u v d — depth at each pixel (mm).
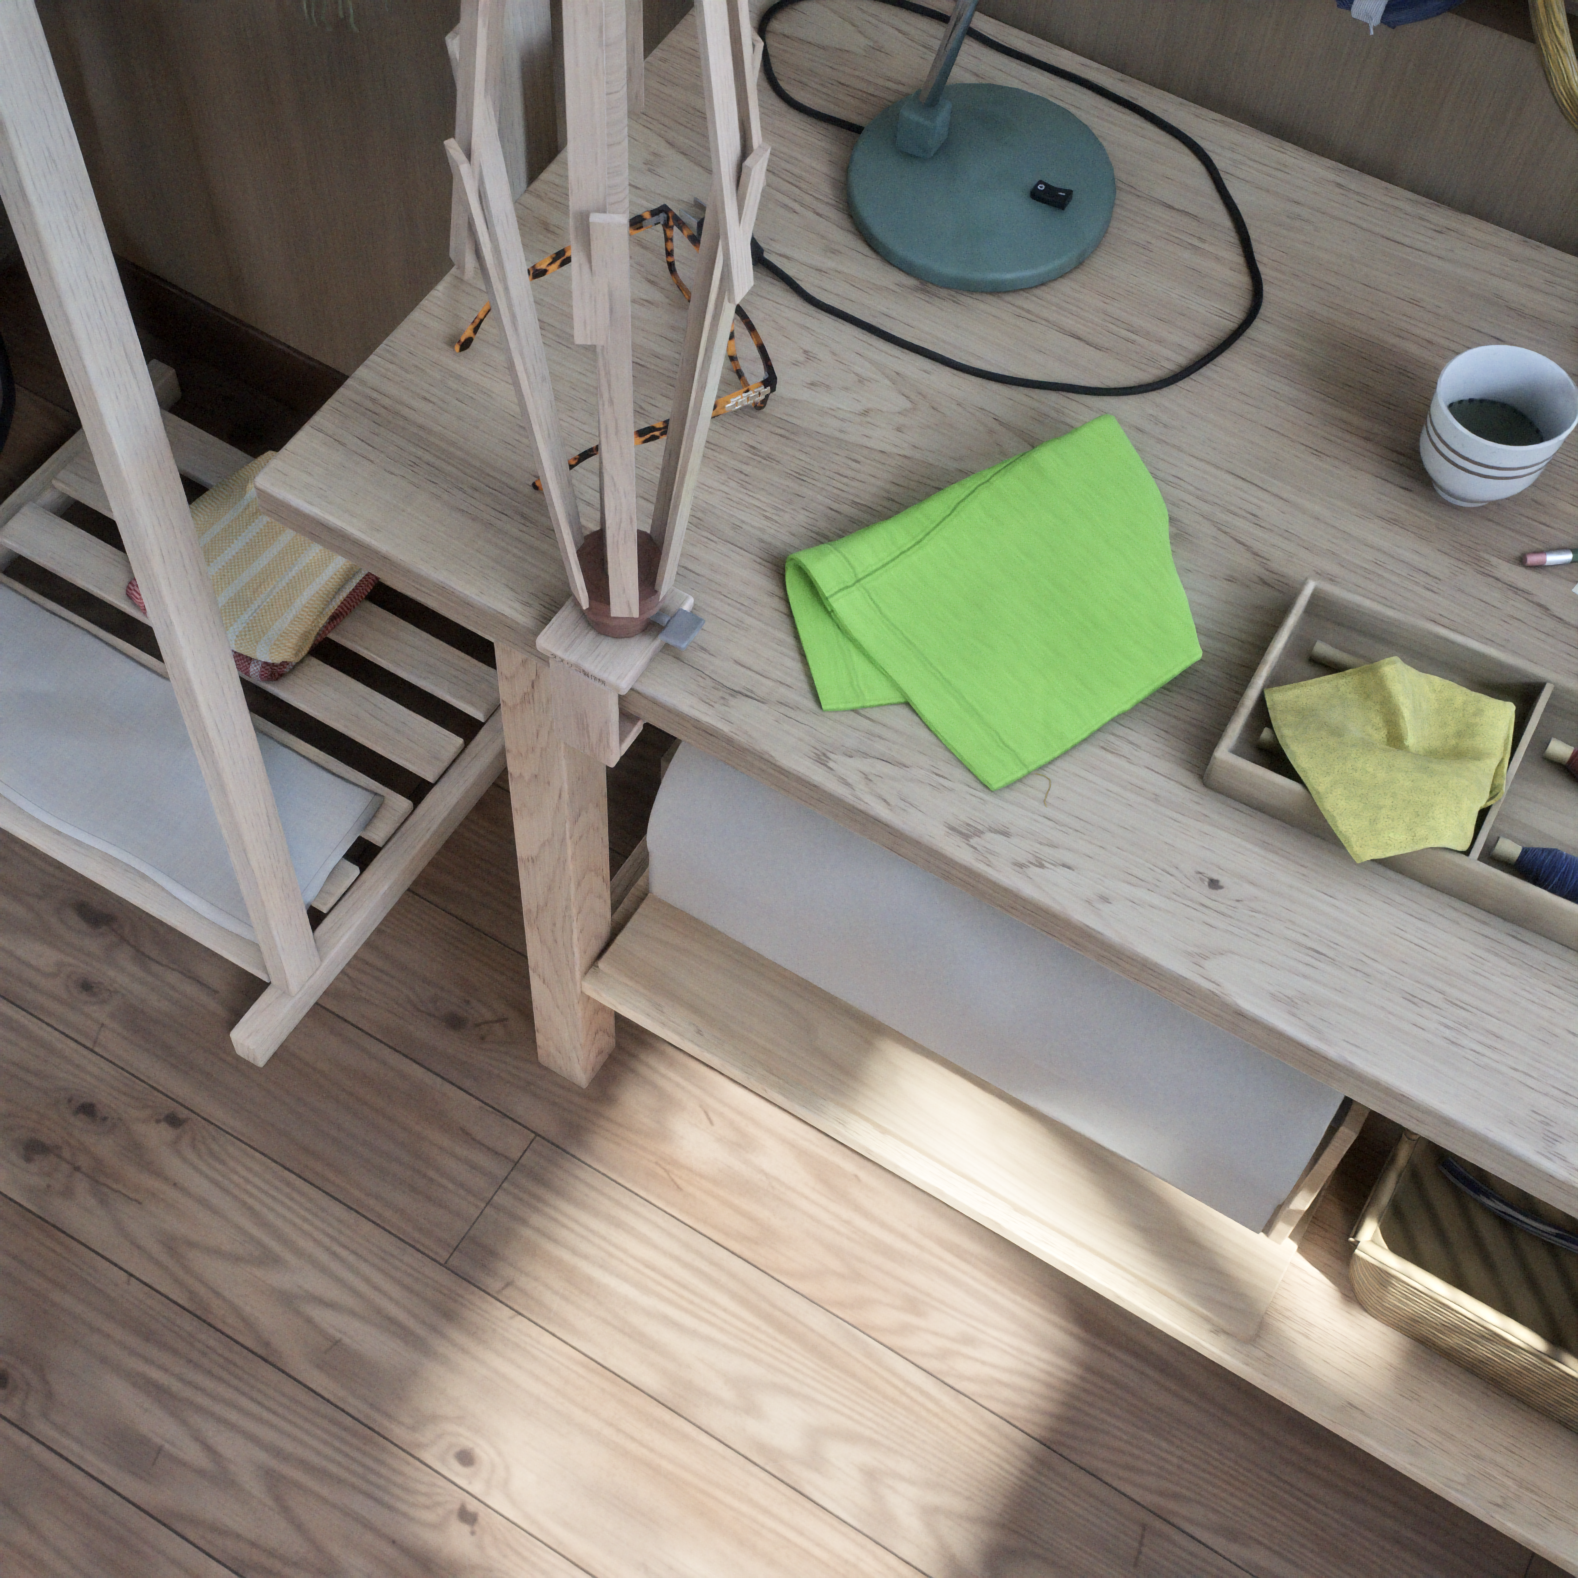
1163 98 1364
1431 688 1108
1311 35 1314
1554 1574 1709
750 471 1203
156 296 2238
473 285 1265
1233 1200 1483
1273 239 1306
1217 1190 1484
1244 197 1323
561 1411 1737
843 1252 1812
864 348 1252
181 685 1481
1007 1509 1712
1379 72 1309
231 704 1526
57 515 2167
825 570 1141
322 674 2027
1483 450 1147
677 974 1701
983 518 1157
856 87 1361
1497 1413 1564
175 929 1944
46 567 2086
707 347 932
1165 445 1223
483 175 916
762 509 1189
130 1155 1834
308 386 2207
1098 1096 1476
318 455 1196
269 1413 1729
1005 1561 1693
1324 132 1357
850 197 1299
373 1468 1710
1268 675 1124
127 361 1239
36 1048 1881
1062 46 1412
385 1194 1823
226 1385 1739
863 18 1392
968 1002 1480
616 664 1120
